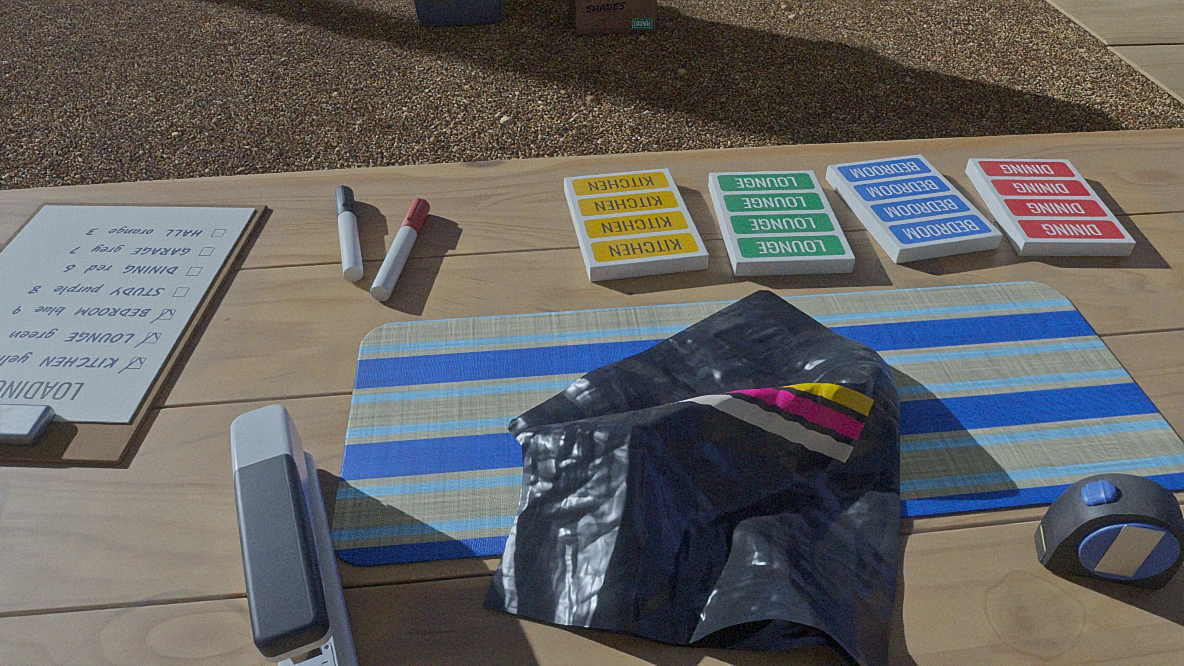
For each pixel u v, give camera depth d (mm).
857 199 794
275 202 813
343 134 2465
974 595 498
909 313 691
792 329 668
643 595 478
